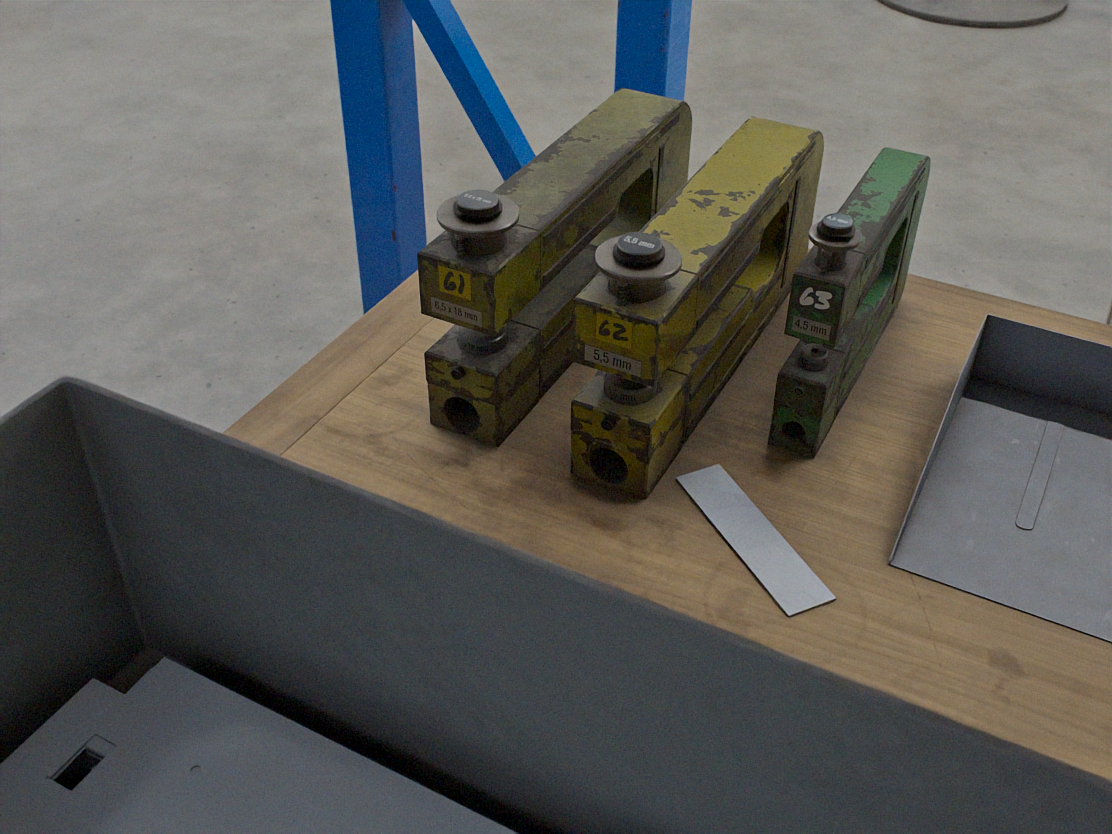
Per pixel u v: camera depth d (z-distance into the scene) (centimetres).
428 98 169.7
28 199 144.6
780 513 68.3
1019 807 36.4
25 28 189.7
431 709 49.9
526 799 50.2
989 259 135.7
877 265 71.9
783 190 76.2
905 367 79.8
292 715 56.2
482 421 71.9
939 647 60.5
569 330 77.4
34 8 196.9
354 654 50.4
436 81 174.6
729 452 72.6
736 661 39.0
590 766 46.5
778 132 79.6
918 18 197.6
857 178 151.4
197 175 150.1
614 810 47.4
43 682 53.7
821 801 40.8
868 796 39.5
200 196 145.7
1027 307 85.8
